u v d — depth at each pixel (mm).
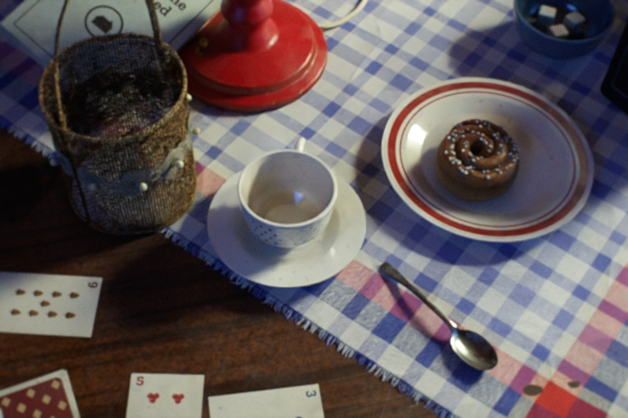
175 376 795
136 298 837
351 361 810
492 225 880
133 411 775
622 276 872
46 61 935
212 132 951
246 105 960
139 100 899
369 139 955
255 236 874
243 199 842
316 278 836
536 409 789
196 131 839
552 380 807
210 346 813
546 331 834
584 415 784
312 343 819
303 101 980
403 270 865
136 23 968
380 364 809
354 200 888
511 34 1053
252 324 827
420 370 807
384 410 785
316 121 966
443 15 1066
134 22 968
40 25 944
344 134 957
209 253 867
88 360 800
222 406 781
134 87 886
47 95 815
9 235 870
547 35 981
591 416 784
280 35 991
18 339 809
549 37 980
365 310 839
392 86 999
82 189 838
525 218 887
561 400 795
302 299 843
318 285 852
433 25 1056
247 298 842
